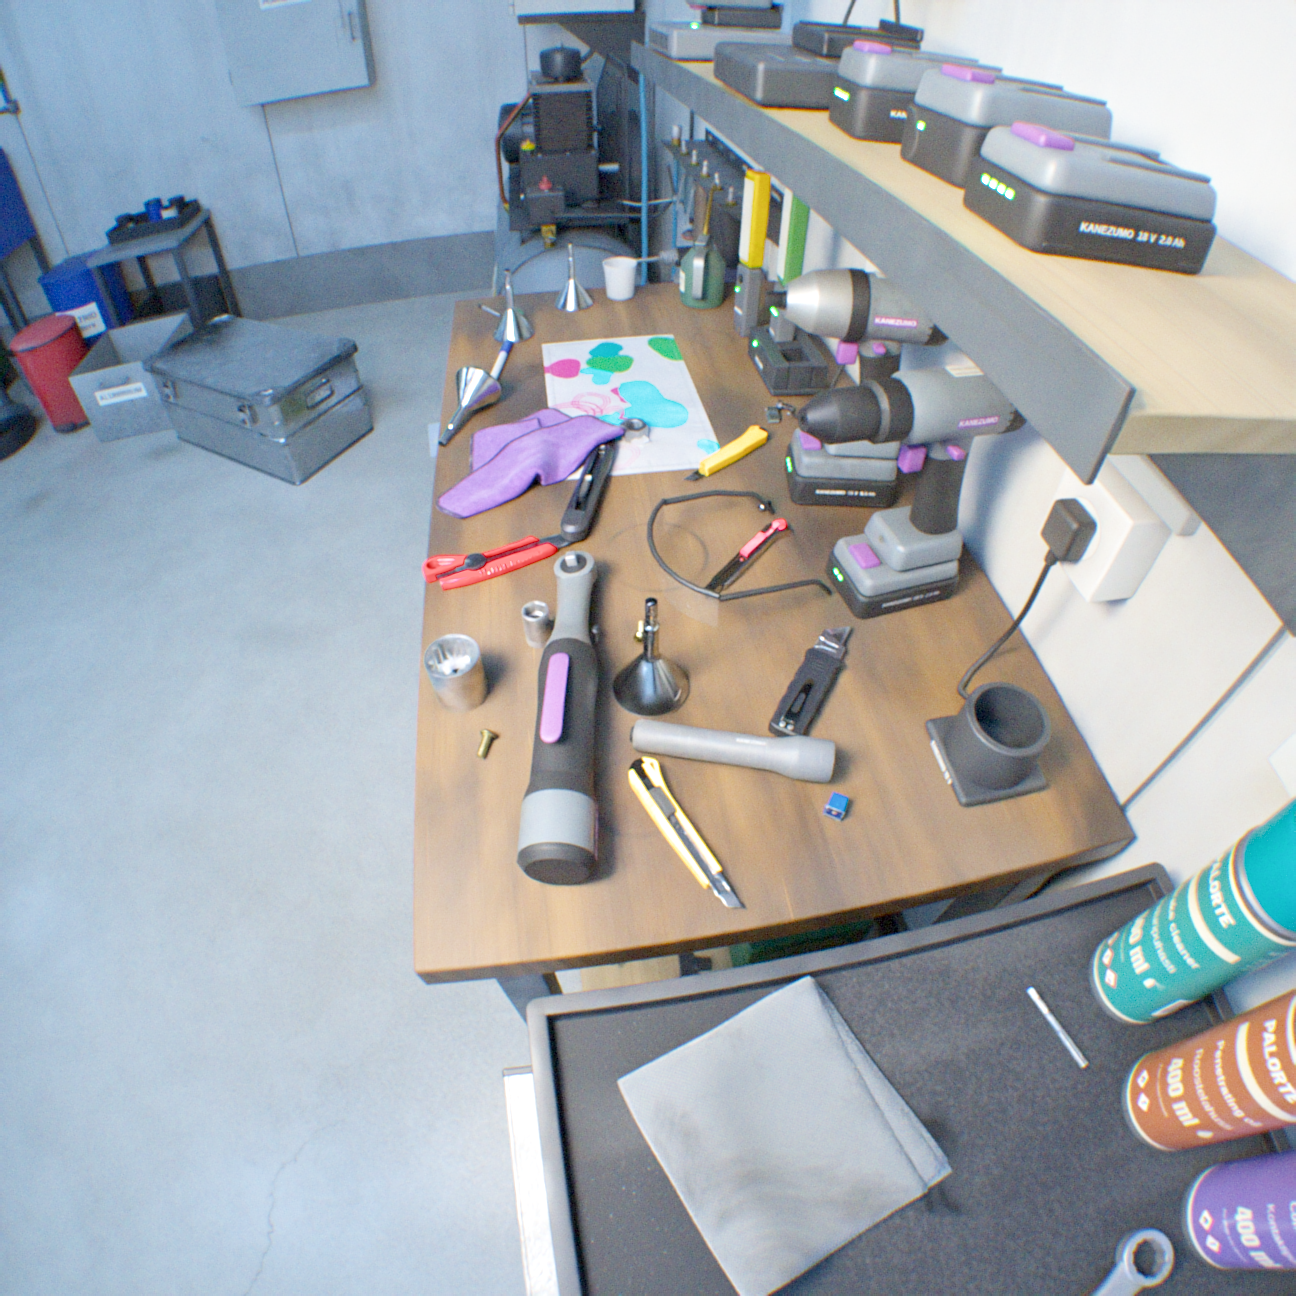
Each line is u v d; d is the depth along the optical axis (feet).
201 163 8.465
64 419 8.377
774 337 3.148
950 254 0.884
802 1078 1.274
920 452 1.908
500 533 2.482
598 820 1.781
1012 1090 1.252
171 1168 3.277
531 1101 1.414
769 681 2.075
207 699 5.583
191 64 7.412
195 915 4.366
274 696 5.626
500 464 2.713
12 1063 3.513
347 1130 3.564
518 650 2.138
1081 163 0.854
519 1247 3.206
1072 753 1.909
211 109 7.946
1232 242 1.200
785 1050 1.307
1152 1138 1.119
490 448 2.797
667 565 2.383
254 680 5.729
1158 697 1.667
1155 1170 1.110
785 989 1.373
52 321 7.765
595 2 6.333
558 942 1.573
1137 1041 1.294
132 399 7.967
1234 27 1.006
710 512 2.566
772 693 2.047
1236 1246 0.884
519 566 2.355
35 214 8.193
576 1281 1.015
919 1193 1.116
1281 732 1.280
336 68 7.569
